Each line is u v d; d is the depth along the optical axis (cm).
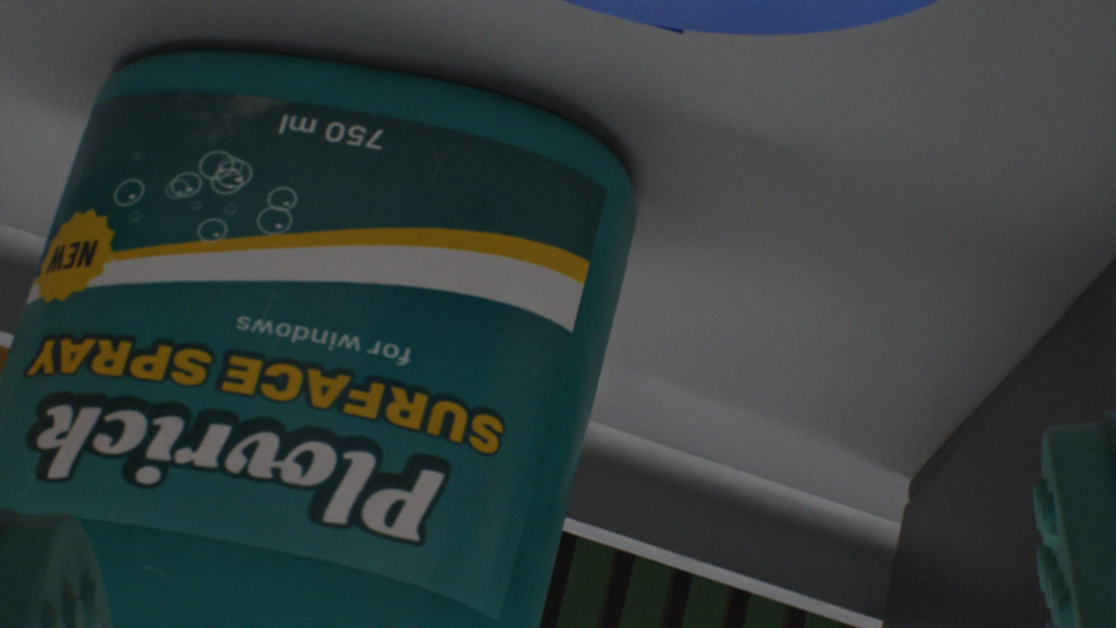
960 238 60.7
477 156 58.6
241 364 56.6
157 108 59.7
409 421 56.1
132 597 54.9
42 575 17.6
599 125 60.0
